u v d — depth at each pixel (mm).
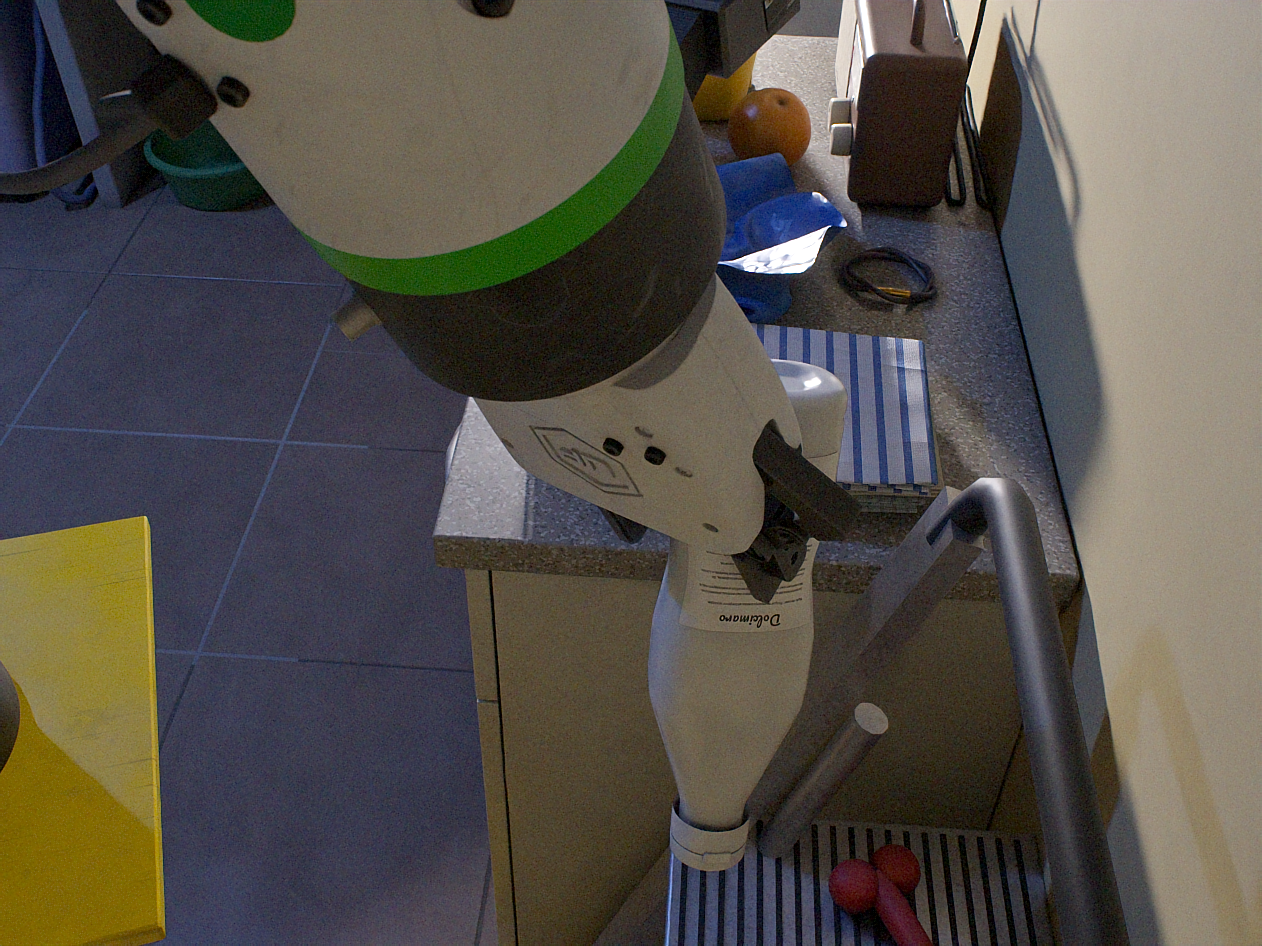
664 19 308
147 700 744
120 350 2392
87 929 643
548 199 293
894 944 834
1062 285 915
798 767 839
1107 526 786
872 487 837
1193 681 642
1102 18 858
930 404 902
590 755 997
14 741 721
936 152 1088
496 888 1130
